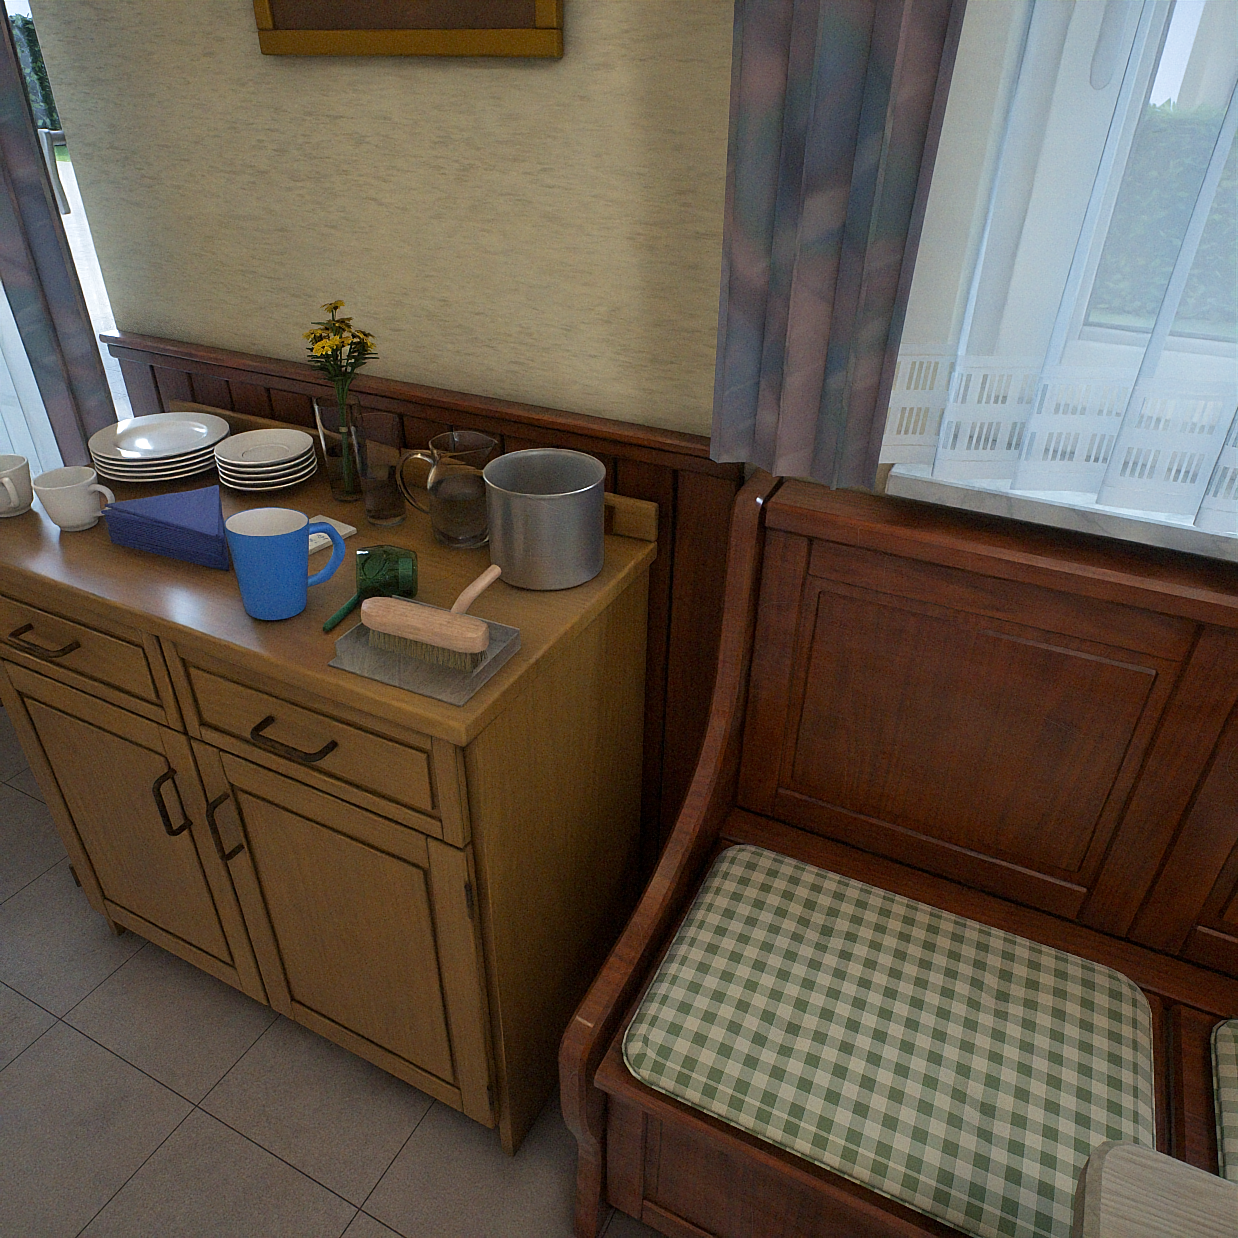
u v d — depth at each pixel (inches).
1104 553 38.36
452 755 36.52
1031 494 38.54
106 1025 60.33
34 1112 55.25
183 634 40.47
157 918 59.13
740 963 42.54
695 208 41.31
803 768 50.12
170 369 61.80
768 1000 40.83
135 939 66.29
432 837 40.18
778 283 33.92
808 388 35.32
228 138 51.37
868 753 47.65
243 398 59.81
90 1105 55.68
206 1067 57.92
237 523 40.25
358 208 49.59
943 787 46.50
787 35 30.33
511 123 43.38
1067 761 42.65
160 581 43.81
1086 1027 39.96
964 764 45.29
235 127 50.79
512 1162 53.15
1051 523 38.36
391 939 46.03
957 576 40.76
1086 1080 37.80
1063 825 44.35
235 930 54.15
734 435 37.46
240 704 42.08
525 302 47.60
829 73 29.63
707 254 42.05
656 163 41.16
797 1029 39.80
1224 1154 35.86
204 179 53.55
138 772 50.31
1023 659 41.28
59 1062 58.05
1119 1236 23.17
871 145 30.35
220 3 47.52
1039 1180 34.33
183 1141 53.91
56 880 70.94
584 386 48.36
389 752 38.43
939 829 48.10
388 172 47.69
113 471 52.48
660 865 46.30
